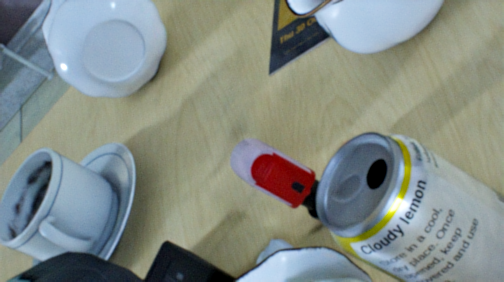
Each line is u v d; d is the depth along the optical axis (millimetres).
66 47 966
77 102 1135
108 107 1071
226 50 937
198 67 963
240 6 952
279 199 704
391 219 515
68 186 908
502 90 652
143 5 980
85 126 1094
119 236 897
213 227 831
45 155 951
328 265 600
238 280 586
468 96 673
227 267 794
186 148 916
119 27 967
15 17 3200
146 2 986
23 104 3364
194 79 959
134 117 1017
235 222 811
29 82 3335
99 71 977
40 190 980
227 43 941
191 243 845
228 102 896
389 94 735
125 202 920
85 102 1120
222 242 813
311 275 592
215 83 926
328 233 720
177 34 1023
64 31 965
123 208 919
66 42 965
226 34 949
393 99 729
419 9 700
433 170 525
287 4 723
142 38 977
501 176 622
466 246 535
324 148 765
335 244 710
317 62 819
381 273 664
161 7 1077
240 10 948
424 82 712
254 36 910
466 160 650
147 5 985
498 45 672
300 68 834
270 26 897
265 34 897
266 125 836
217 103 909
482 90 665
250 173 684
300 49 842
